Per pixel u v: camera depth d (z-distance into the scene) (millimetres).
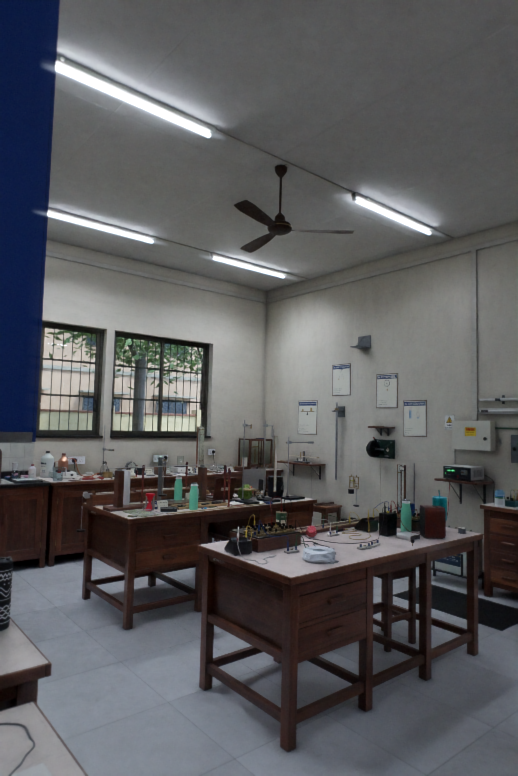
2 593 1630
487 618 4181
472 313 5497
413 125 3610
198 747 2436
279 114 3519
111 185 4644
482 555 5272
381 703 2862
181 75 3147
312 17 2675
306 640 2517
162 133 3786
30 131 311
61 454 6086
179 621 3969
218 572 2983
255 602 2716
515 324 5167
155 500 4722
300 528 3323
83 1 2608
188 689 2962
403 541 3273
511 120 3524
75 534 5538
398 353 6215
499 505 4693
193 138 3843
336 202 4884
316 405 7198
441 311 5809
